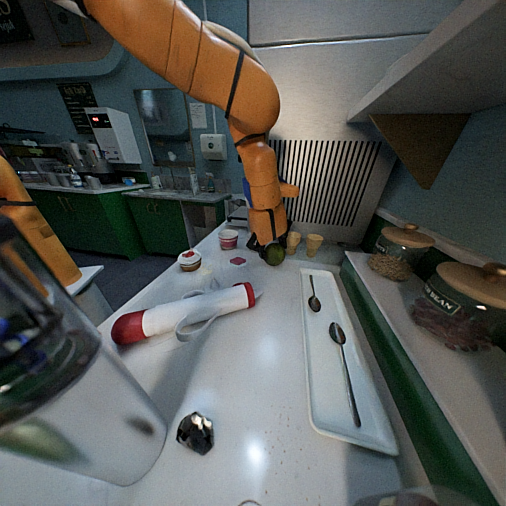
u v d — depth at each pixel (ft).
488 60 0.520
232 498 0.482
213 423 0.619
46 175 5.183
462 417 0.471
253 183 1.001
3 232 0.195
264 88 0.676
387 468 0.541
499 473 0.385
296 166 1.627
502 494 0.360
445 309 0.614
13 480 0.495
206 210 6.805
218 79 0.620
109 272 5.726
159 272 5.831
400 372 0.680
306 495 0.491
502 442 0.430
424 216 1.230
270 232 1.281
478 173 0.911
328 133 1.449
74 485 0.492
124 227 5.947
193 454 0.552
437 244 1.004
